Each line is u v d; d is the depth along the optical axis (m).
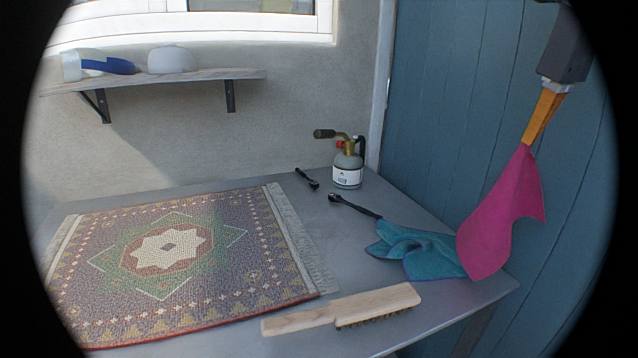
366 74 0.868
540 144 0.429
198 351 0.327
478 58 0.540
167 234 0.540
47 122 0.584
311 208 0.668
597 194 0.334
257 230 0.565
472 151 0.588
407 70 0.799
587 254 0.350
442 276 0.459
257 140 0.824
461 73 0.593
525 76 0.440
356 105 0.900
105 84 0.487
